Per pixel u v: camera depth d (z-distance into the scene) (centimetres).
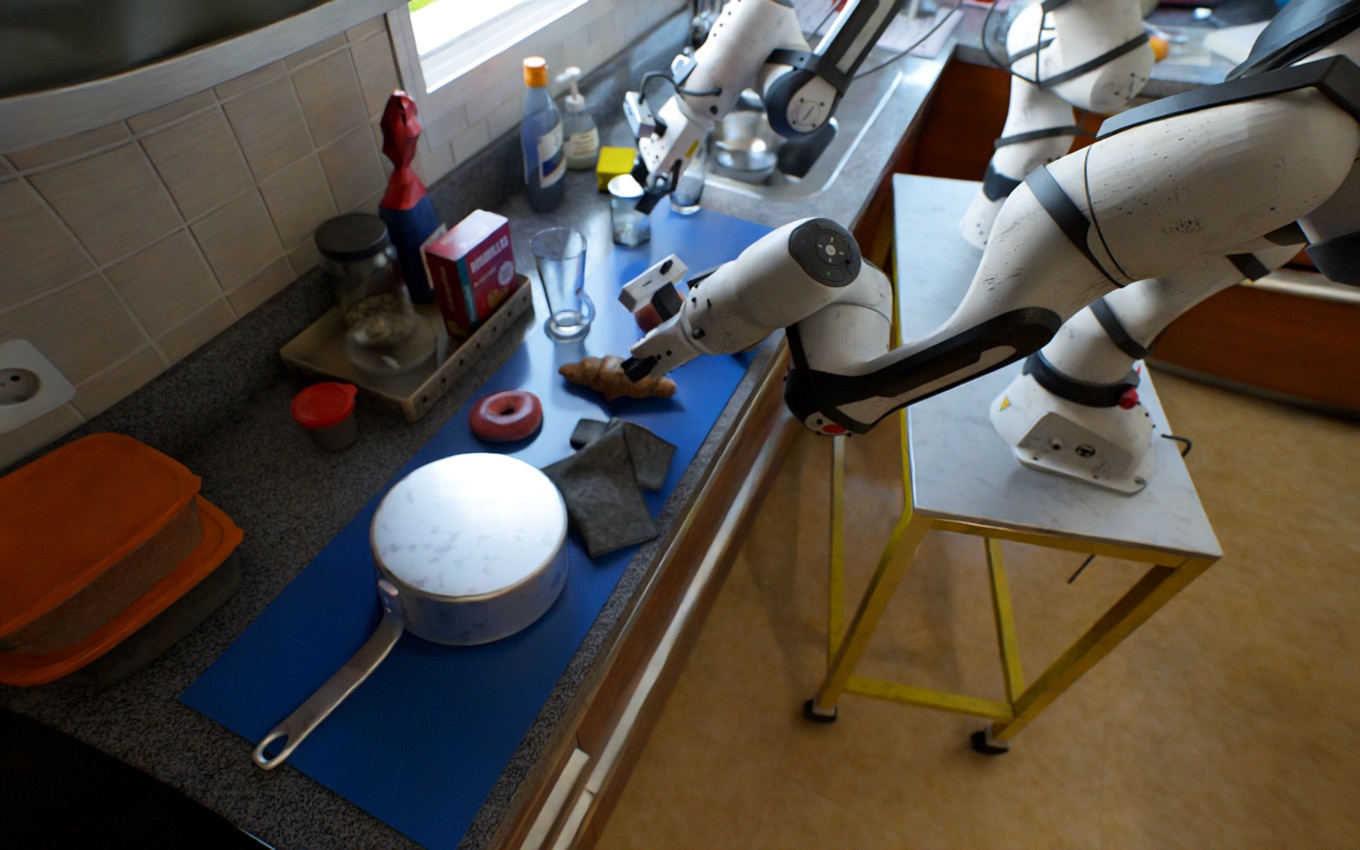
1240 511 198.3
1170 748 155.4
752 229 129.5
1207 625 174.9
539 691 72.2
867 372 65.6
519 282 112.9
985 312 57.6
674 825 141.5
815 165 145.7
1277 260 79.7
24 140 38.4
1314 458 212.2
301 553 82.1
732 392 101.5
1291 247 78.7
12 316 72.5
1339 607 180.6
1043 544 97.5
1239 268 79.5
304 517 85.4
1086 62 108.2
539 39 129.5
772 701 158.5
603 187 135.6
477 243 97.2
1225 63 183.8
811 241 64.3
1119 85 108.0
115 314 79.9
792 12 101.0
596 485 85.1
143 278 81.1
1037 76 116.8
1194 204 47.9
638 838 139.8
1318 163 45.5
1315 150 45.3
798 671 163.2
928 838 141.6
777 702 158.3
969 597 177.4
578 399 99.5
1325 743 159.4
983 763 151.4
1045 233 54.0
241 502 86.5
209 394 91.4
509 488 78.7
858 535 188.4
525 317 111.3
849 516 192.4
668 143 110.7
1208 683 165.4
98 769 66.8
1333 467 210.2
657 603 104.1
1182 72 181.3
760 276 66.4
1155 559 95.8
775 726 154.9
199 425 91.6
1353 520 198.1
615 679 96.3
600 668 78.2
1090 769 151.5
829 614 151.5
